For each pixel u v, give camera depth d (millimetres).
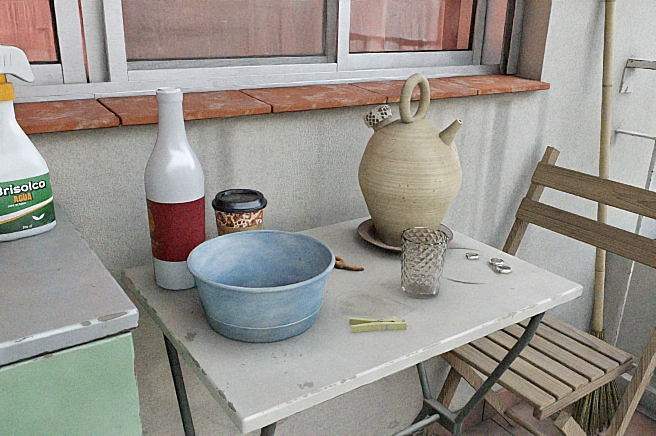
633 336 1787
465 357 1172
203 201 835
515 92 1357
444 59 1430
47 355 525
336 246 1023
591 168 1635
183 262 835
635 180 1795
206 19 1022
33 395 527
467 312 814
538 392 1070
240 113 945
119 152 884
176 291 849
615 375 1171
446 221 1354
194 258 768
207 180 980
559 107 1469
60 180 848
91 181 873
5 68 657
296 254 843
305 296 713
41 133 790
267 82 1110
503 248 1448
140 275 895
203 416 1123
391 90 1163
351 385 668
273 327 712
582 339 1247
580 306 1835
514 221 1504
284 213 1089
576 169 1595
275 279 858
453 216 1363
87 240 896
